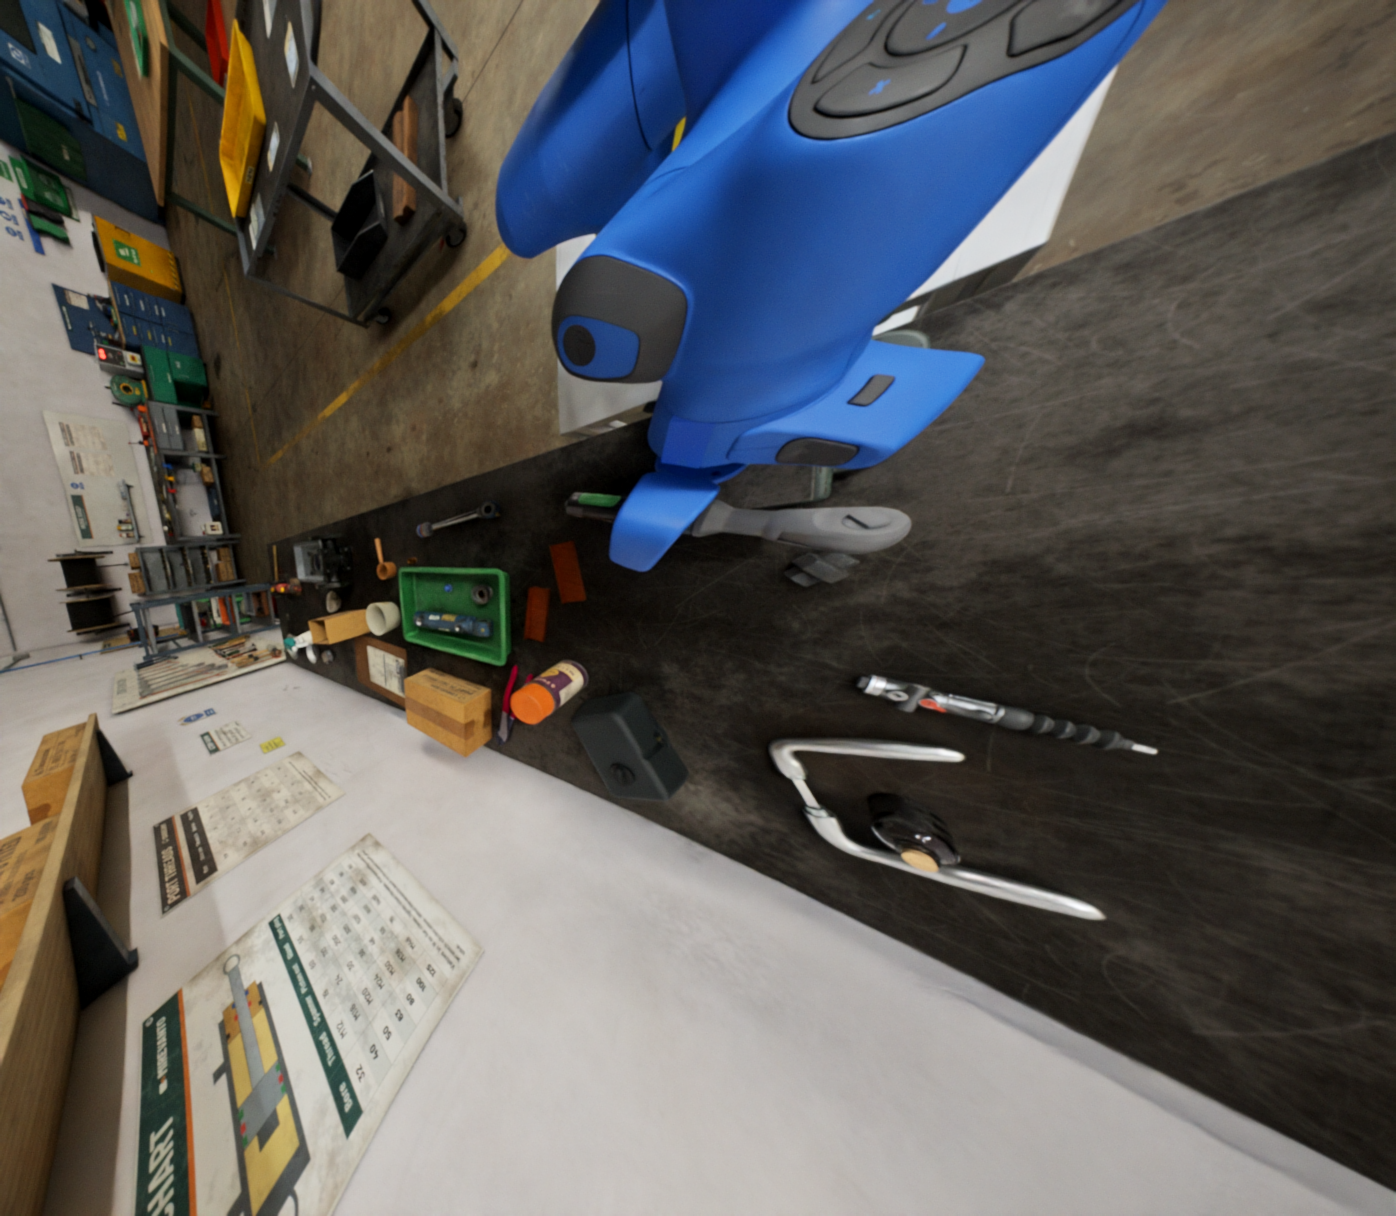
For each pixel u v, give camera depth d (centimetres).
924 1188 38.0
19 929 50.8
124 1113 45.2
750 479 42.5
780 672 50.4
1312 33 72.0
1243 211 33.4
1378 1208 41.0
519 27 140.5
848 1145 39.3
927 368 23.0
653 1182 37.2
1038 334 37.1
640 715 60.9
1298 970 37.3
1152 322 34.9
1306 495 33.2
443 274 177.1
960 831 44.2
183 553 504.2
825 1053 44.0
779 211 17.4
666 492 31.5
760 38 22.7
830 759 49.0
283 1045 47.0
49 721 178.2
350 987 51.2
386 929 57.6
